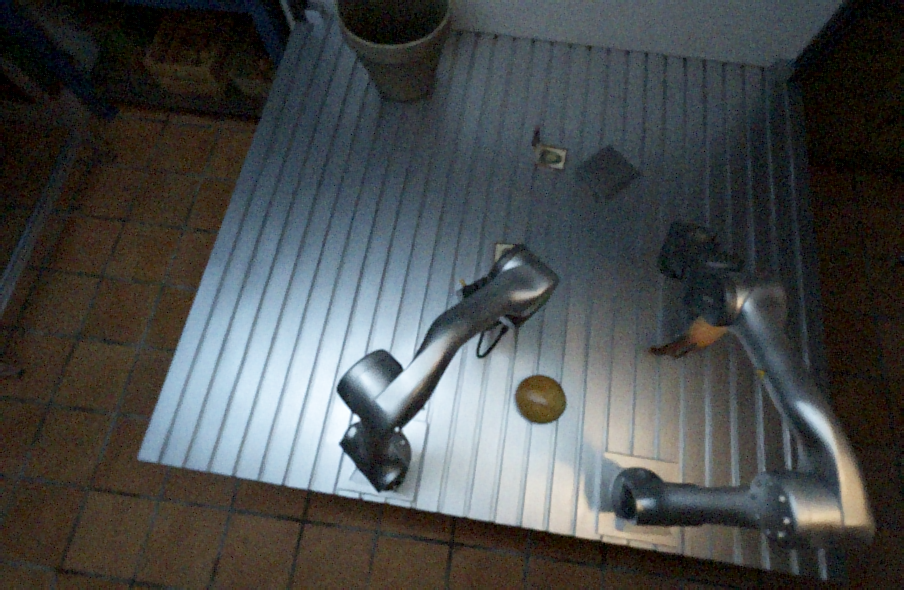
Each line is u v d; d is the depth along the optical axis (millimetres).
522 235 1054
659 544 838
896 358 1850
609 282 1017
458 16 1212
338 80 1195
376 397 454
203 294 1007
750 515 480
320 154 1123
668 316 992
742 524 525
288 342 973
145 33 1986
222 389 942
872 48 1503
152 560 1618
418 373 456
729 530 860
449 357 473
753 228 1060
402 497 862
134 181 2108
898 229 2034
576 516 868
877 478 1706
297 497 1683
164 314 1906
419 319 990
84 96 2065
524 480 898
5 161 2142
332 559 1619
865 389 1810
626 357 964
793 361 471
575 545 1634
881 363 1844
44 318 1900
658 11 1114
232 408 930
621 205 1079
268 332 980
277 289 1011
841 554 847
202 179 2113
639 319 990
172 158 2148
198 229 2032
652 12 1119
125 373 1828
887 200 2080
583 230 1058
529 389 895
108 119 2207
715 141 1136
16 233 2024
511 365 970
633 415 931
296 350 980
